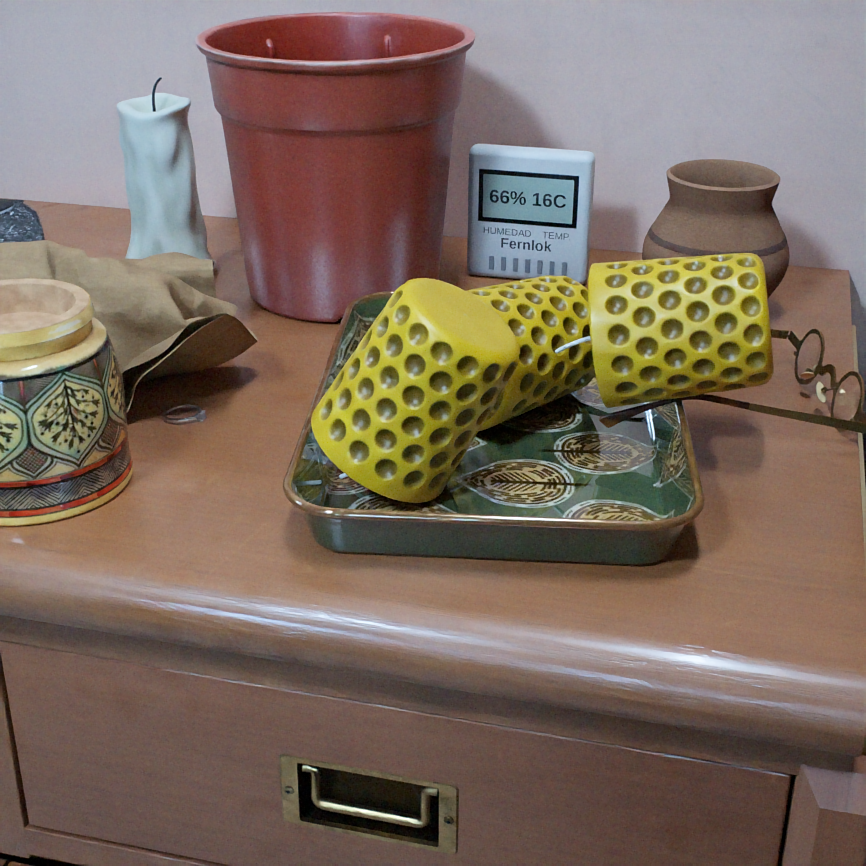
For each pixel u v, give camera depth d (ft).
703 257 2.038
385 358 1.857
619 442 2.168
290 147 2.452
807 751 1.725
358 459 1.907
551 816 1.885
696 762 1.781
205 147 3.200
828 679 1.619
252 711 1.945
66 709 2.041
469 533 1.808
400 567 1.831
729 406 2.298
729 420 2.248
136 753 2.043
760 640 1.680
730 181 2.673
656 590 1.781
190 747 2.008
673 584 1.795
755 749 1.745
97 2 3.114
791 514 1.965
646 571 1.823
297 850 2.043
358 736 1.914
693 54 2.821
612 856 1.887
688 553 1.866
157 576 1.820
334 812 2.026
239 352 2.347
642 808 1.837
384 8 2.947
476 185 2.788
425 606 1.747
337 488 2.026
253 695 1.932
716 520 1.948
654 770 1.804
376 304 2.527
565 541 1.805
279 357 2.483
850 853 1.744
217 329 2.253
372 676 1.857
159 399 2.316
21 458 1.879
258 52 2.755
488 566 1.834
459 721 1.855
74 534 1.907
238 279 2.862
